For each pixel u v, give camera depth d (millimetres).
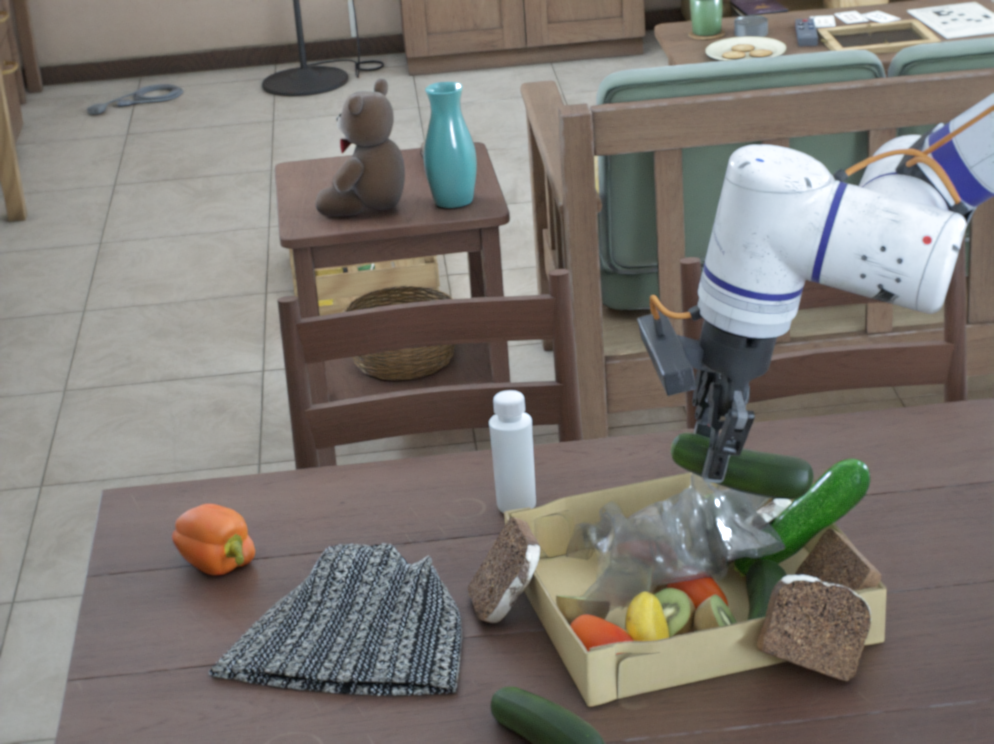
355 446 4189
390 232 3772
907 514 2324
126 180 5771
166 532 2403
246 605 2243
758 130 3607
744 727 1979
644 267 3838
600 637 2044
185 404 4423
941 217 1893
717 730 1977
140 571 2328
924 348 2725
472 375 4030
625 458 2493
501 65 6502
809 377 2739
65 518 3995
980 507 2327
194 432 4298
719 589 2132
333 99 6323
